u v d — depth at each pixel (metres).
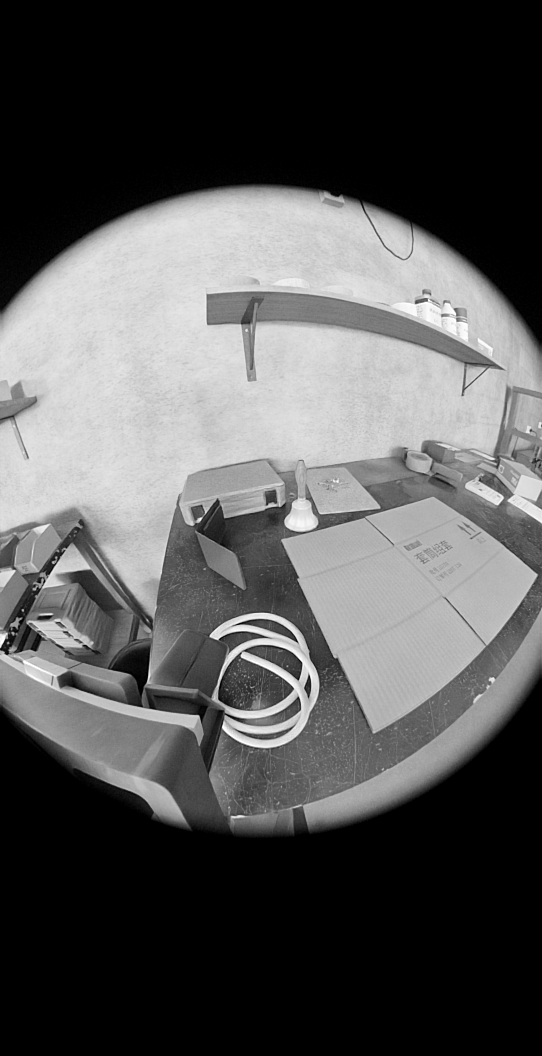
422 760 0.324
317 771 0.114
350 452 0.809
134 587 0.922
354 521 0.469
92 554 0.706
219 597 0.341
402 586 0.298
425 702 0.147
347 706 0.174
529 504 0.405
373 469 0.739
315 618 0.289
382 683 0.182
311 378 0.623
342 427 0.743
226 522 0.536
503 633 0.168
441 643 0.199
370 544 0.397
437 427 0.840
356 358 0.605
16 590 0.310
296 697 0.190
